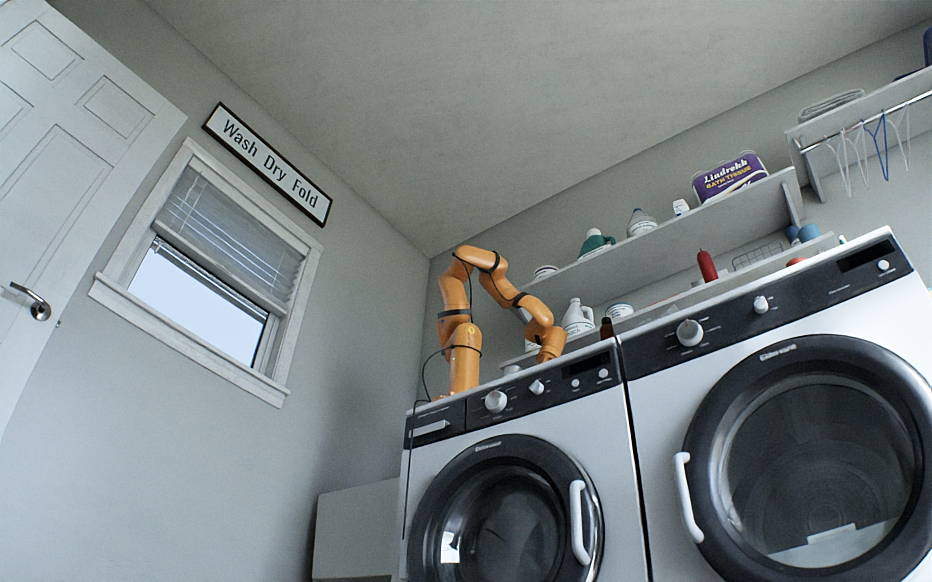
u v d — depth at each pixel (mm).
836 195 1860
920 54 1855
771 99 2341
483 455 1250
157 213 1910
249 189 2284
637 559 929
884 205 1694
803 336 931
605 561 966
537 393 1293
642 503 1012
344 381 2402
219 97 2314
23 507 1094
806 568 711
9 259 1177
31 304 1200
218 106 2257
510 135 2709
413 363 2898
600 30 2227
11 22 1315
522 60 2370
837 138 1779
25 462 1147
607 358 1227
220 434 1758
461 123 2659
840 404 1140
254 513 1746
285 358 2133
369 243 2957
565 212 2868
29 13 1385
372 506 1717
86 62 1569
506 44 2308
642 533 955
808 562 740
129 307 1602
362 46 2319
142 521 1388
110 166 1566
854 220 1756
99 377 1441
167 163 1942
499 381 1405
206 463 1665
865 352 809
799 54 2201
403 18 2212
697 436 946
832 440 1232
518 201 3062
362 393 2474
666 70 2360
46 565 1084
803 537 1148
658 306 1807
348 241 2803
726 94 2429
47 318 1227
